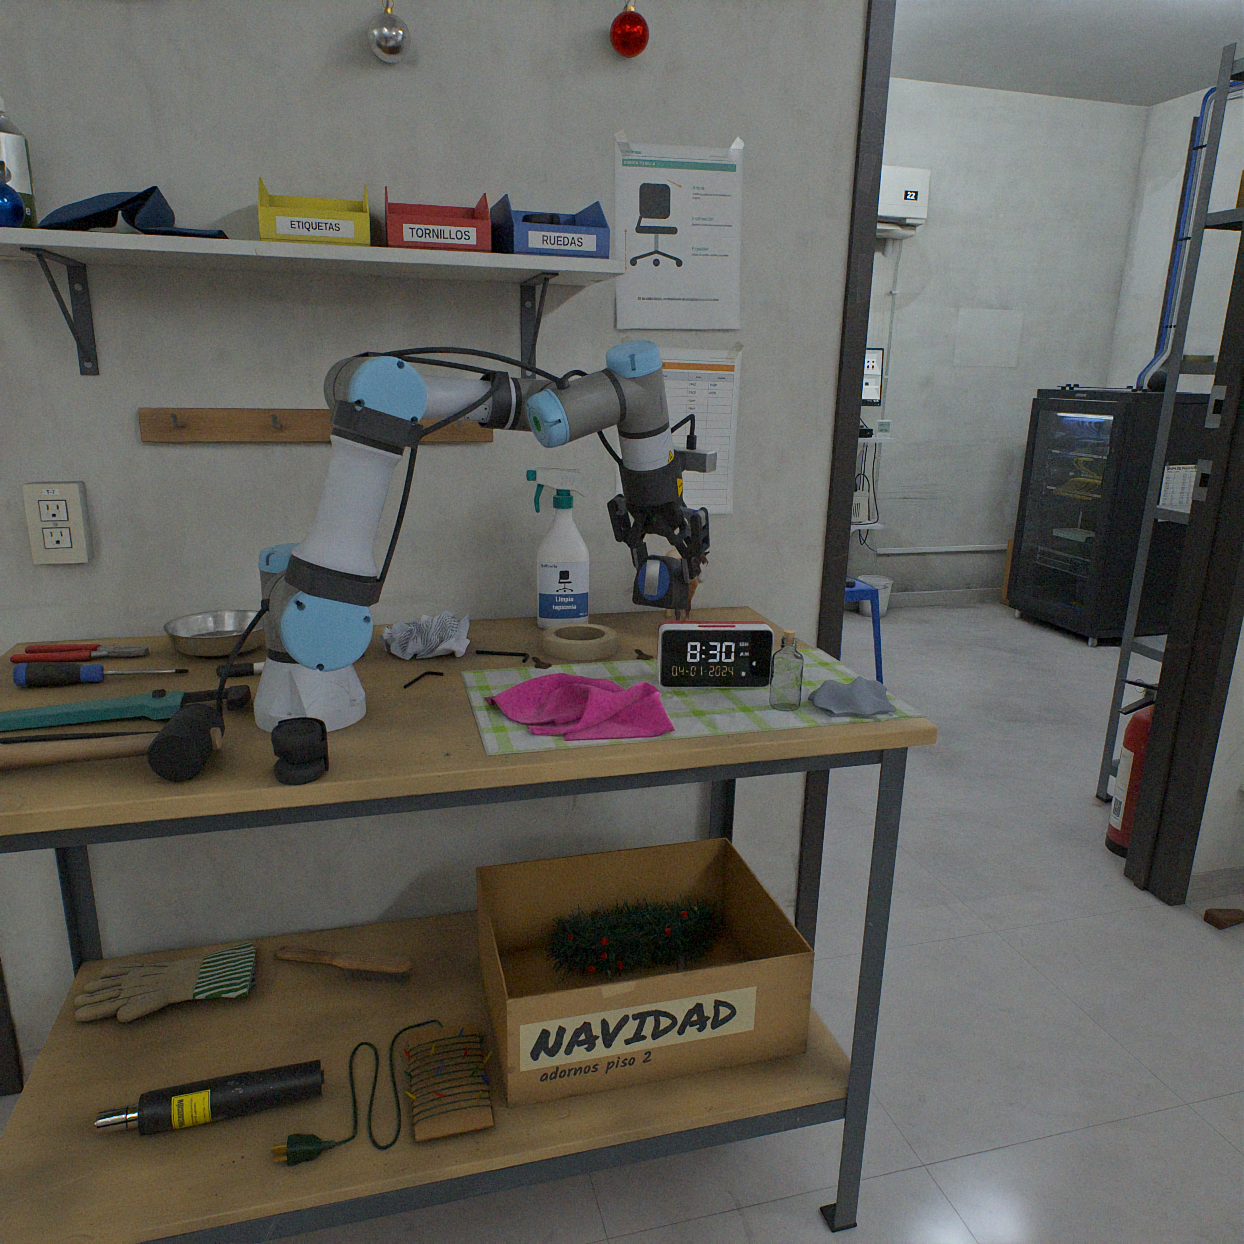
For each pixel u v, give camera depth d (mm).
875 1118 1548
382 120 1341
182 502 1402
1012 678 3818
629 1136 1203
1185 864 2166
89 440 1348
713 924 1514
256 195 1323
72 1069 1285
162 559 1416
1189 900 2206
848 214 1560
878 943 1223
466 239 1220
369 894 1651
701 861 1612
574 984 1476
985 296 4616
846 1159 1312
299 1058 1314
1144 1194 1415
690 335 1542
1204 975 1939
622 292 1493
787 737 1077
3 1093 1553
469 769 975
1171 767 2165
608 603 1627
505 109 1380
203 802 908
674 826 1782
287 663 1052
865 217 1557
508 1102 1229
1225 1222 1371
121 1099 1235
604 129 1424
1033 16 3463
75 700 1146
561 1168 1186
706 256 1515
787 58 1468
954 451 4798
